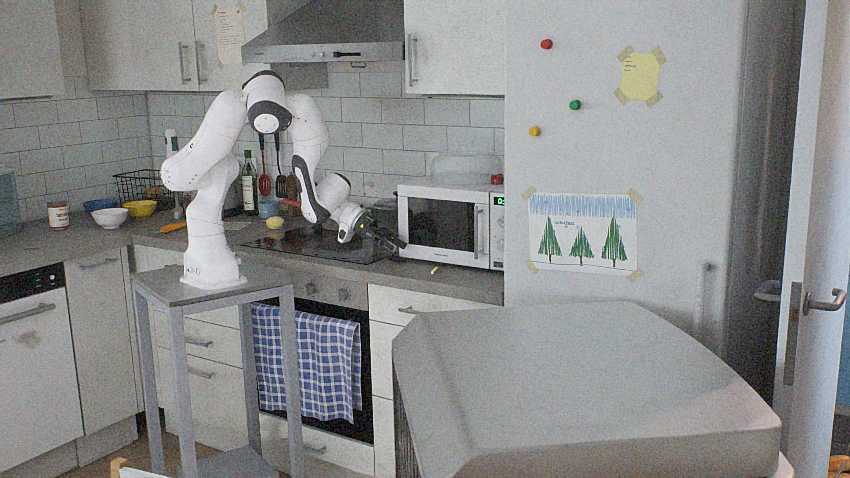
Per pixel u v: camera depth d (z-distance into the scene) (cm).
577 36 201.3
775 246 250.0
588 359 166.3
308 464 309.3
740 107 187.3
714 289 195.8
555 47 205.0
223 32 311.9
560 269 217.1
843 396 353.0
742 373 225.2
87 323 312.9
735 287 204.6
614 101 199.6
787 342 172.0
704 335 199.5
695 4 184.7
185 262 250.0
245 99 229.0
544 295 221.4
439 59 262.8
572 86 204.7
